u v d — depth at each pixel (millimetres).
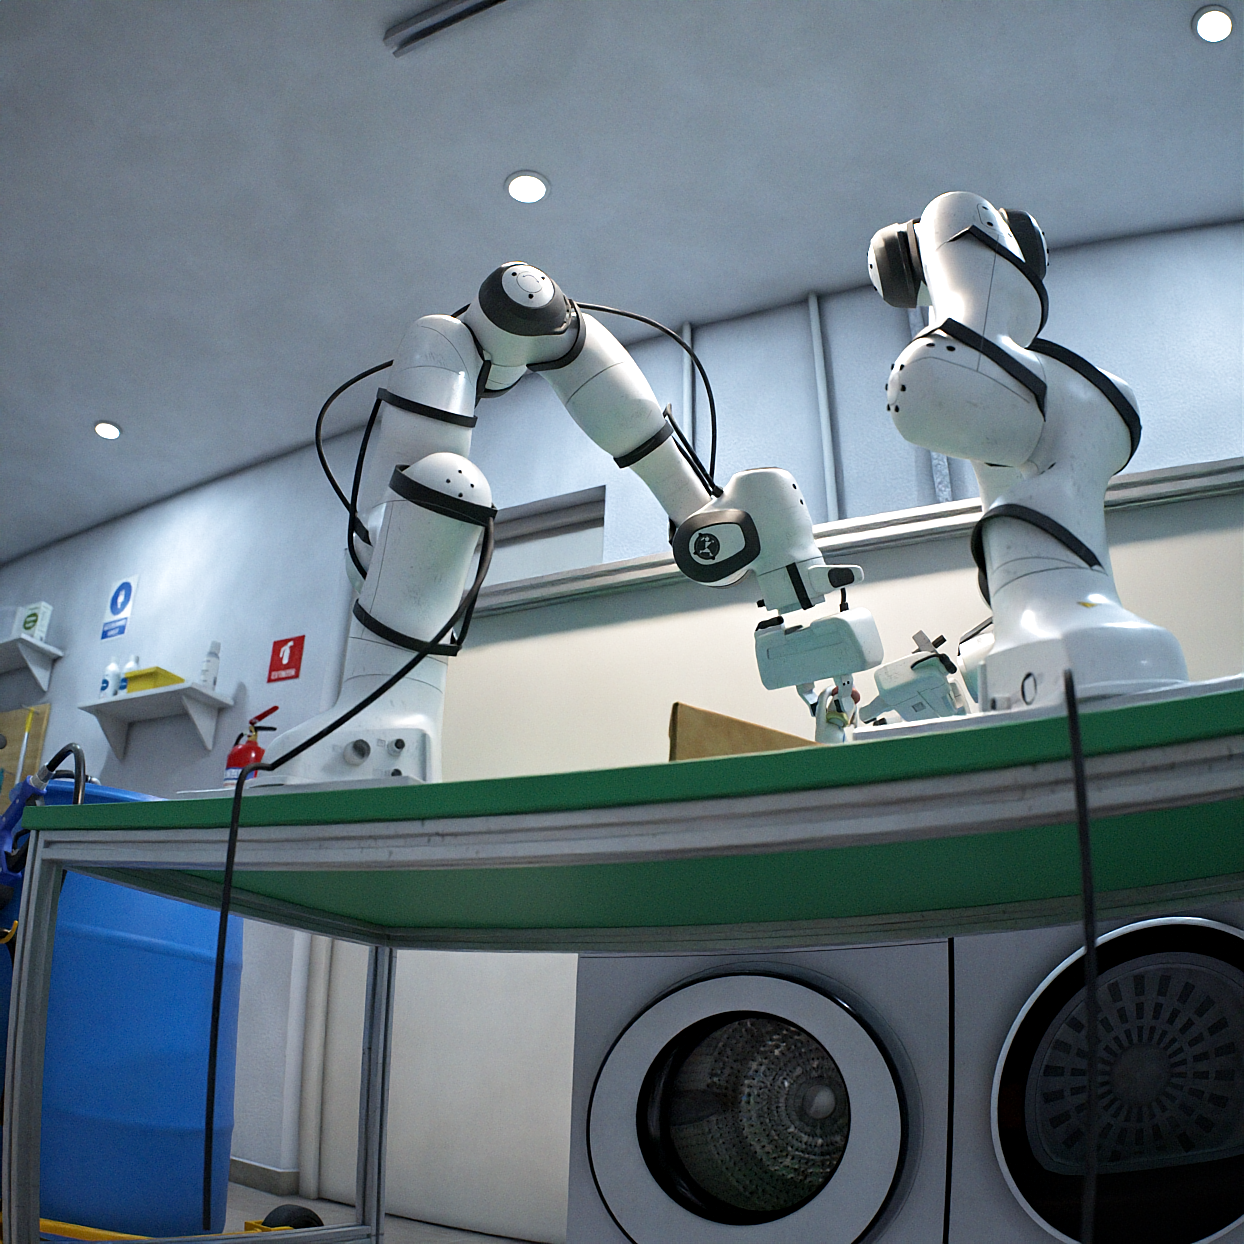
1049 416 810
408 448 1143
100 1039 1416
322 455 1202
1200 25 1697
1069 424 804
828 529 1508
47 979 984
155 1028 1482
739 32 1968
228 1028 1650
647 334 3019
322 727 941
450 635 1085
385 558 1044
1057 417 809
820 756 661
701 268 2733
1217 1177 996
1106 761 582
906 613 1446
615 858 735
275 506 3582
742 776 681
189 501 3883
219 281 2773
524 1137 2383
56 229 2490
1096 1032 480
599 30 1983
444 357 1167
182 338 3019
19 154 2192
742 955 1473
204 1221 679
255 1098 2669
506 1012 2544
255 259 2693
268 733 3166
